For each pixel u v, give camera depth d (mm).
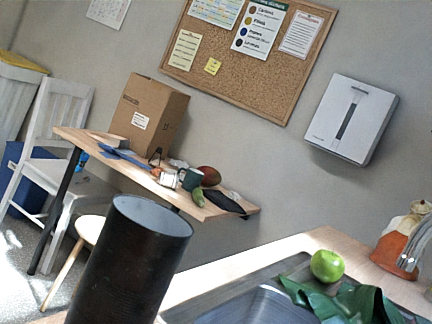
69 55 3272
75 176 2798
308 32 2427
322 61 2393
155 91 2525
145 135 2535
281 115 2471
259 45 2554
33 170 2677
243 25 2612
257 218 2510
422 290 1528
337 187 2315
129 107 2611
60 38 3326
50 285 2504
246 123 2578
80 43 3228
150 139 2515
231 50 2640
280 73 2488
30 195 3057
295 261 1301
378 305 1046
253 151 2547
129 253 538
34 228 3047
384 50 2249
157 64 2898
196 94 2747
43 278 2541
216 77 2676
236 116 2610
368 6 2299
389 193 2197
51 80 2708
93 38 3172
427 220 760
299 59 2442
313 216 2364
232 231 2577
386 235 1613
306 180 2394
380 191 2216
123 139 2498
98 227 2245
